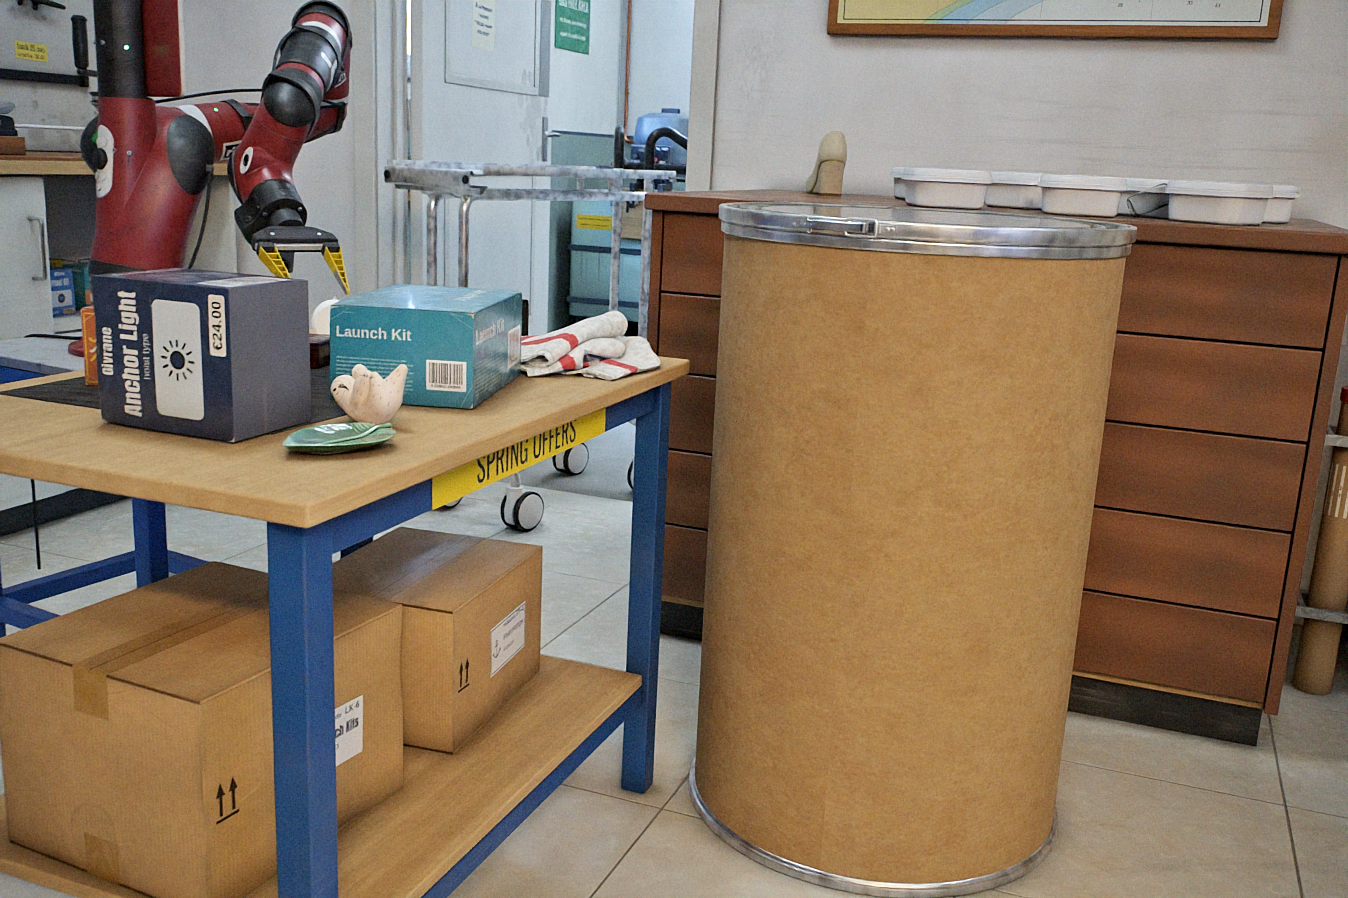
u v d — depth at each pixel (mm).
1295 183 2648
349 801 1427
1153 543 2149
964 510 1572
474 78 3815
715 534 1800
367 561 1731
